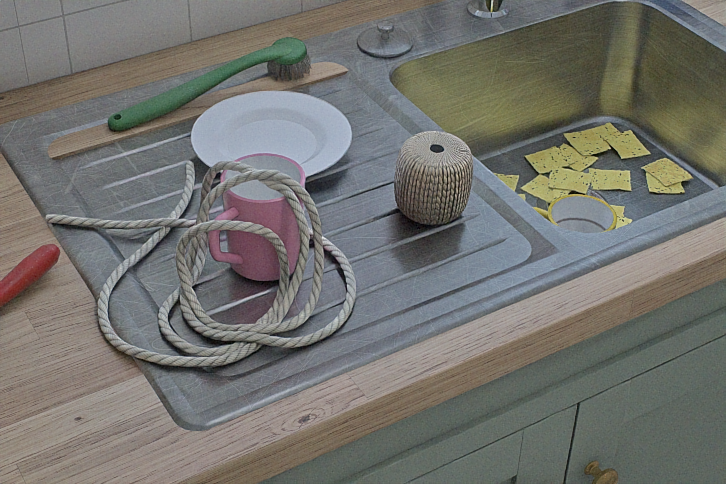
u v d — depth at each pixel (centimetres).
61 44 137.8
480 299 111.3
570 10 154.5
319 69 142.5
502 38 150.6
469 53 149.0
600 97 164.9
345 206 122.8
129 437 97.9
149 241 116.5
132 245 117.4
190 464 95.9
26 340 106.4
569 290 112.9
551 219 133.3
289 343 106.0
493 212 122.5
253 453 97.1
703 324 131.9
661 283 115.0
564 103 162.2
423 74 146.8
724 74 148.7
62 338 106.7
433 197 116.8
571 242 118.0
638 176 156.3
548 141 162.1
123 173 126.5
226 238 113.1
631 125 165.1
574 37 157.0
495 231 120.1
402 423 114.1
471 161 117.7
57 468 95.3
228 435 98.3
